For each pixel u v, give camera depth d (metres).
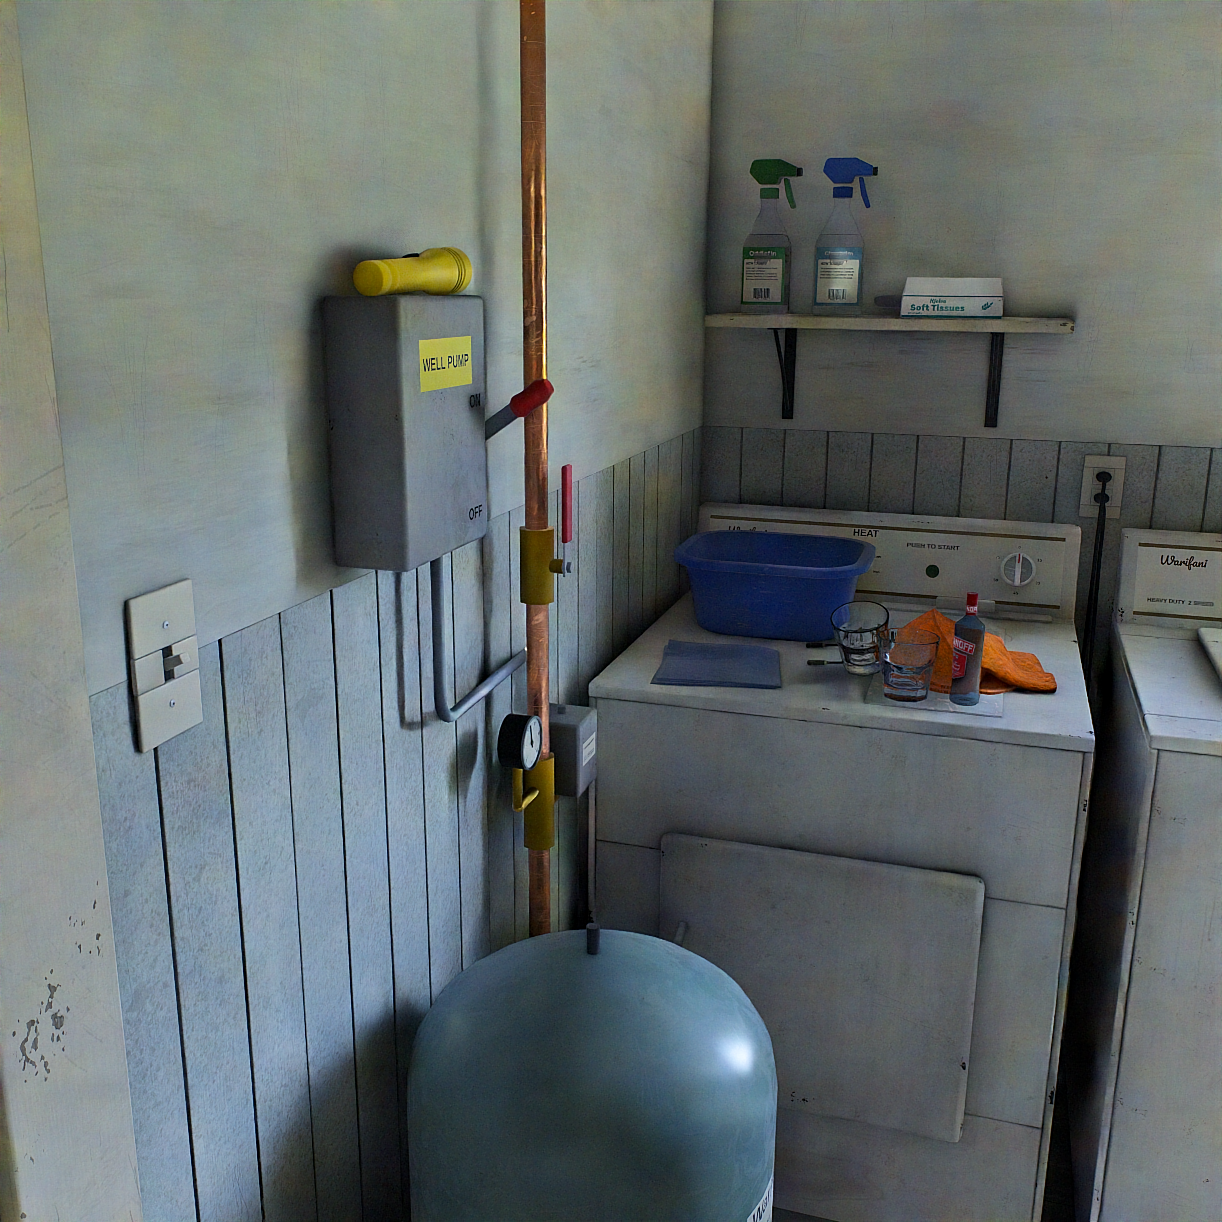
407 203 1.188
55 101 0.749
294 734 1.074
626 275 1.877
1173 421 2.176
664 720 1.735
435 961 1.404
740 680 1.759
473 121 1.314
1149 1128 1.703
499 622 1.506
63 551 0.762
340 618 1.133
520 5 1.306
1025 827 1.614
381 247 1.147
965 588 2.175
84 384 0.792
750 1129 1.151
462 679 1.410
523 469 1.537
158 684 0.881
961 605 2.144
